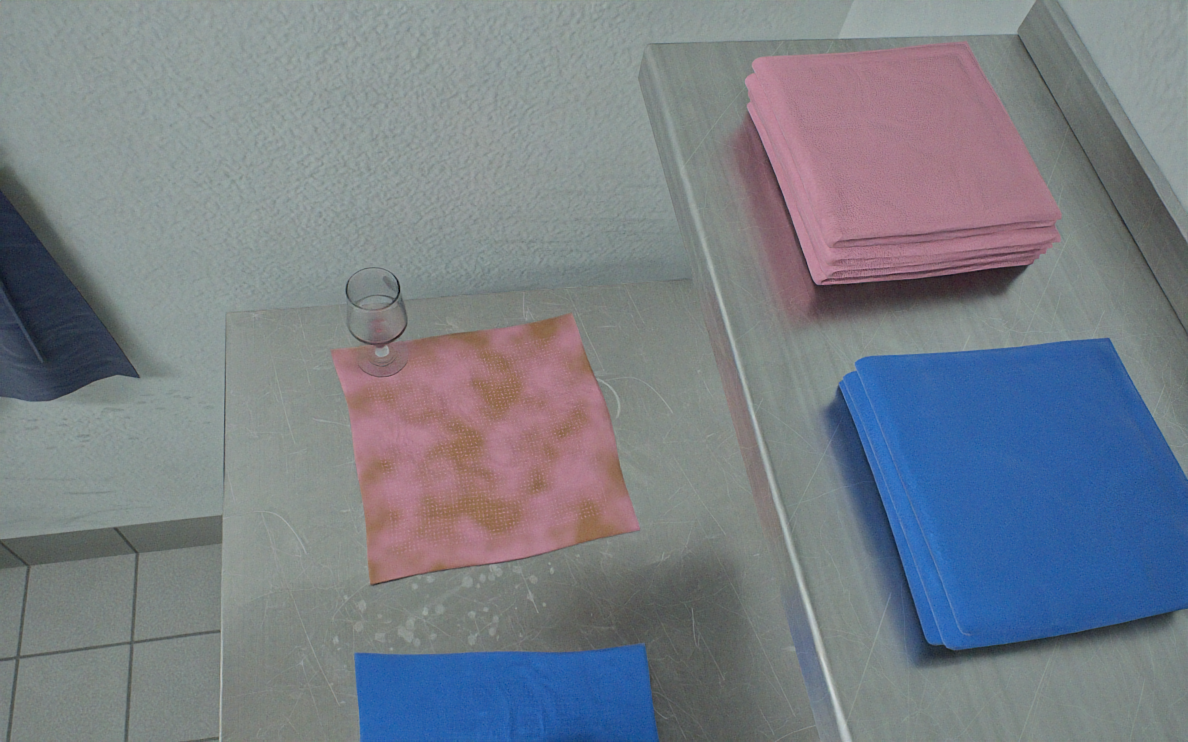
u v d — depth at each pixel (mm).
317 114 988
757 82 605
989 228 557
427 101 998
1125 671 471
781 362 540
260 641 979
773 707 1005
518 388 1161
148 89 924
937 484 471
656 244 1290
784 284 569
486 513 1075
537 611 1027
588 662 1003
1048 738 450
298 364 1145
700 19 964
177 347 1310
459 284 1293
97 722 1748
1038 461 484
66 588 1861
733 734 986
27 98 909
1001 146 585
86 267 1134
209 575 1905
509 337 1195
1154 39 604
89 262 1128
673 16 955
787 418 522
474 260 1252
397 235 1180
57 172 997
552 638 1015
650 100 659
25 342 1139
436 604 1019
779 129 585
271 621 990
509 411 1143
